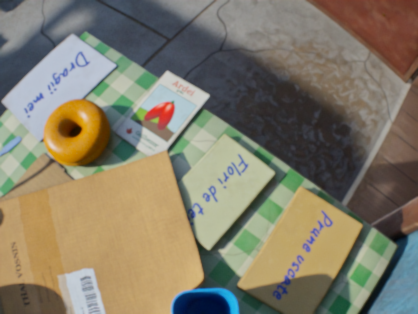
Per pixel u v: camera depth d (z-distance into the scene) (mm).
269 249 451
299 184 498
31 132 520
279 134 1348
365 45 1488
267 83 1423
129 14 1552
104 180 492
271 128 1356
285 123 1363
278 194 493
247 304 442
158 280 446
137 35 1507
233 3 1576
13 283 437
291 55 1474
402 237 529
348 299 441
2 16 1583
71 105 493
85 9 1571
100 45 579
